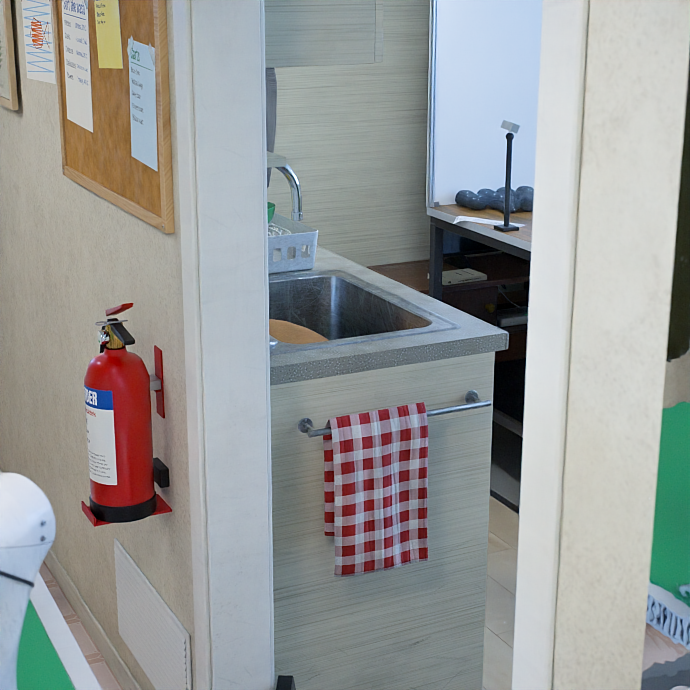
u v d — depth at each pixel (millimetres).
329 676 2816
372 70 4941
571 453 1328
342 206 5035
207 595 2450
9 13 3241
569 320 1295
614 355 1243
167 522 2638
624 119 1185
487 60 4533
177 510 2567
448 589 2901
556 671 1406
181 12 2157
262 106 2244
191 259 2269
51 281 3278
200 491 2389
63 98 2904
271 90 4733
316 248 3572
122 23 2450
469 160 4607
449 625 2929
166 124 2305
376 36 2478
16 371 3818
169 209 2348
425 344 2703
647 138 1160
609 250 1230
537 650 1414
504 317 5110
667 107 1131
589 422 1293
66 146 2934
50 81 3026
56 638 1746
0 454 4222
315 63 2434
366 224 5103
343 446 2585
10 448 4054
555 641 1400
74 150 2876
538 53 4616
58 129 3022
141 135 2428
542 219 1302
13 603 1220
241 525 2437
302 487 2659
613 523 1279
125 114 2506
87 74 2701
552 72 1256
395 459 2652
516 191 4570
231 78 2199
